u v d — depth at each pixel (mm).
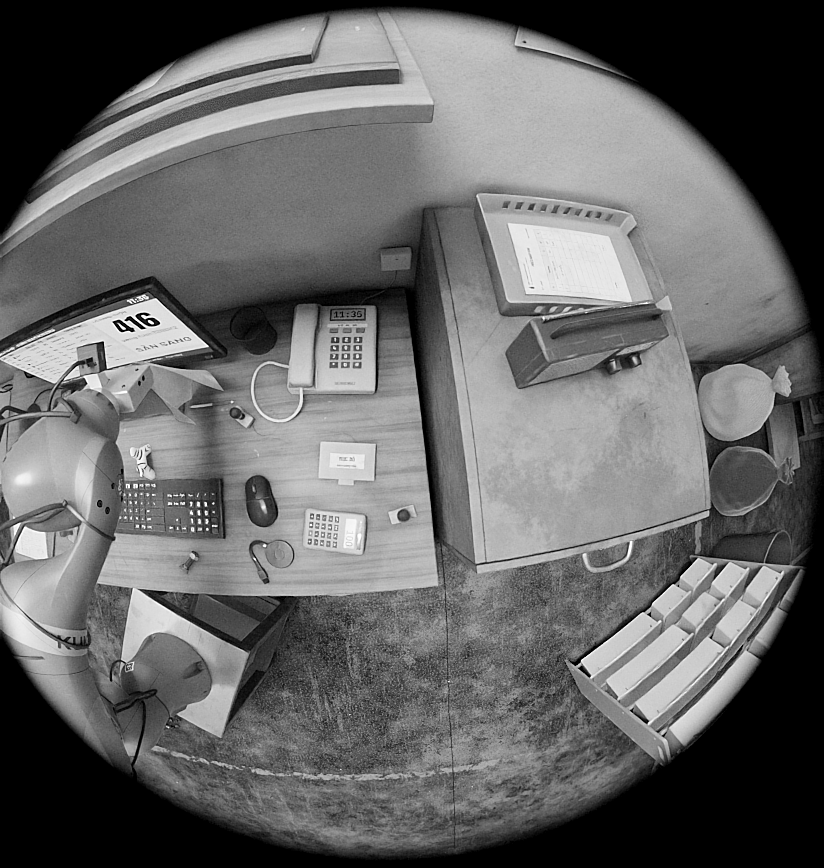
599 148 420
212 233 599
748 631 854
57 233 429
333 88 164
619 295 576
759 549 1140
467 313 574
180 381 777
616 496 533
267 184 505
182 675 760
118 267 608
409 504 827
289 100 162
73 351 588
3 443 861
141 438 845
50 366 617
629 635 1300
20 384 870
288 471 836
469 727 1401
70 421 338
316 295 908
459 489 600
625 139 382
